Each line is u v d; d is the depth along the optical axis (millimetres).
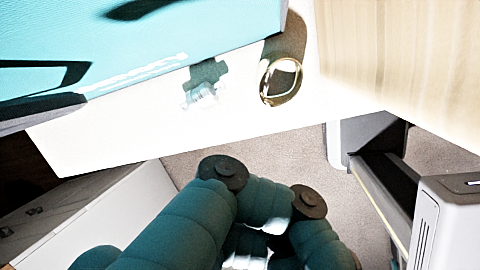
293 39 238
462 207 283
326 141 1085
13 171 1429
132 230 1029
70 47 73
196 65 251
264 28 168
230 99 265
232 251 52
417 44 65
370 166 900
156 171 1292
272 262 53
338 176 1362
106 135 290
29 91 118
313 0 219
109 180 1104
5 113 66
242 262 52
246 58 247
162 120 279
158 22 77
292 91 254
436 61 58
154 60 149
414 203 660
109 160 304
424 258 357
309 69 249
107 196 958
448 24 52
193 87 261
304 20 230
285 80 255
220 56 247
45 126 288
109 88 224
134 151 298
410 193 706
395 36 77
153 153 298
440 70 57
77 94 93
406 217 611
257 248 53
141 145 294
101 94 257
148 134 287
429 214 330
